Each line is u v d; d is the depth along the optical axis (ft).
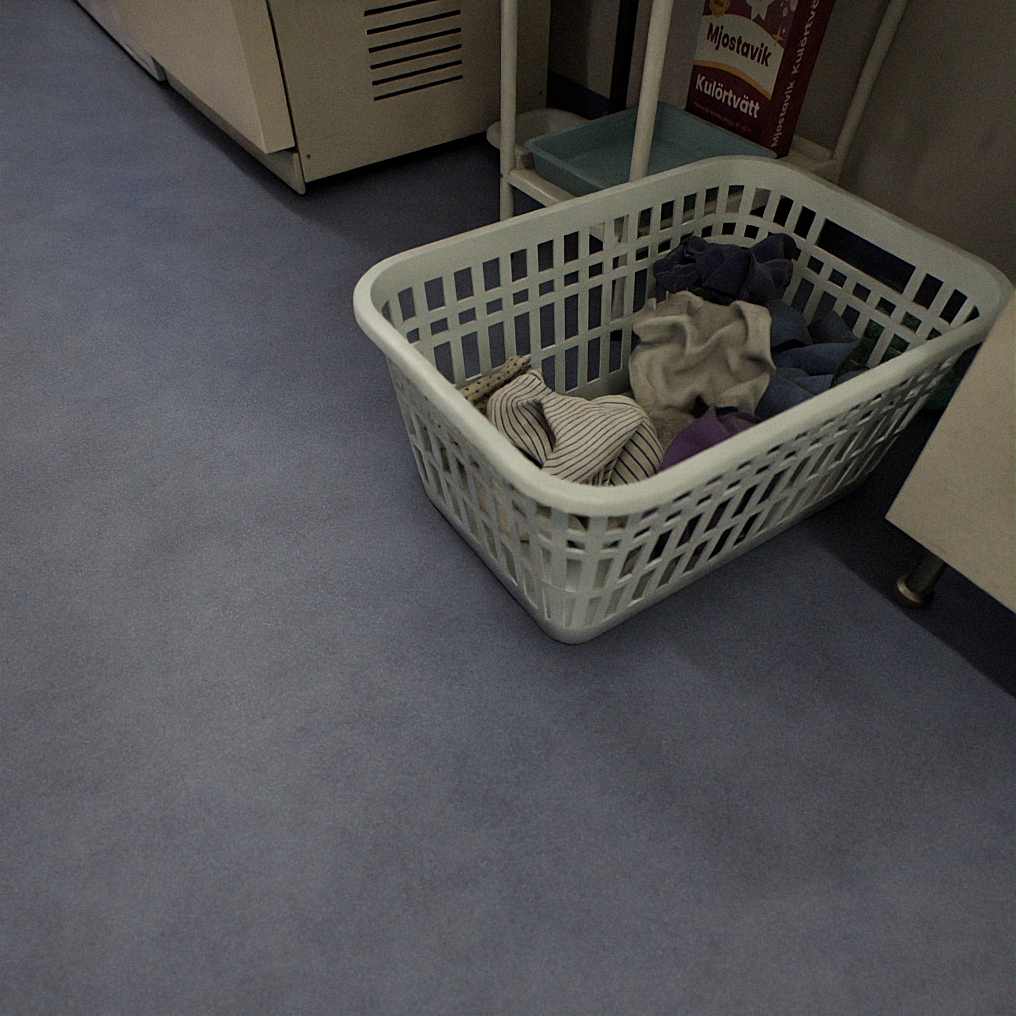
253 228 4.168
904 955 1.982
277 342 3.540
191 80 4.423
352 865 2.107
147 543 2.798
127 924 2.006
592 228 3.348
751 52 3.480
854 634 2.592
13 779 2.243
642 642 2.563
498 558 2.540
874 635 2.591
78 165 4.585
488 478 2.180
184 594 2.660
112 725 2.354
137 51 5.289
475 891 2.069
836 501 2.968
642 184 2.739
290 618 2.605
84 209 4.280
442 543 2.817
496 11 4.271
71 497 2.934
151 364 3.434
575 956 1.975
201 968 1.945
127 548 2.783
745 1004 1.911
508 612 2.631
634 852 2.138
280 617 2.607
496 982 1.936
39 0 5.889
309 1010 1.892
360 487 2.985
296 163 4.186
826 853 2.143
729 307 2.507
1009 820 2.204
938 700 2.442
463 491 2.479
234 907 2.037
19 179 4.448
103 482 2.984
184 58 4.350
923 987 1.936
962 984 1.941
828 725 2.384
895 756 2.323
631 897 2.065
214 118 4.832
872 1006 1.909
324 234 4.133
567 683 2.463
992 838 2.171
